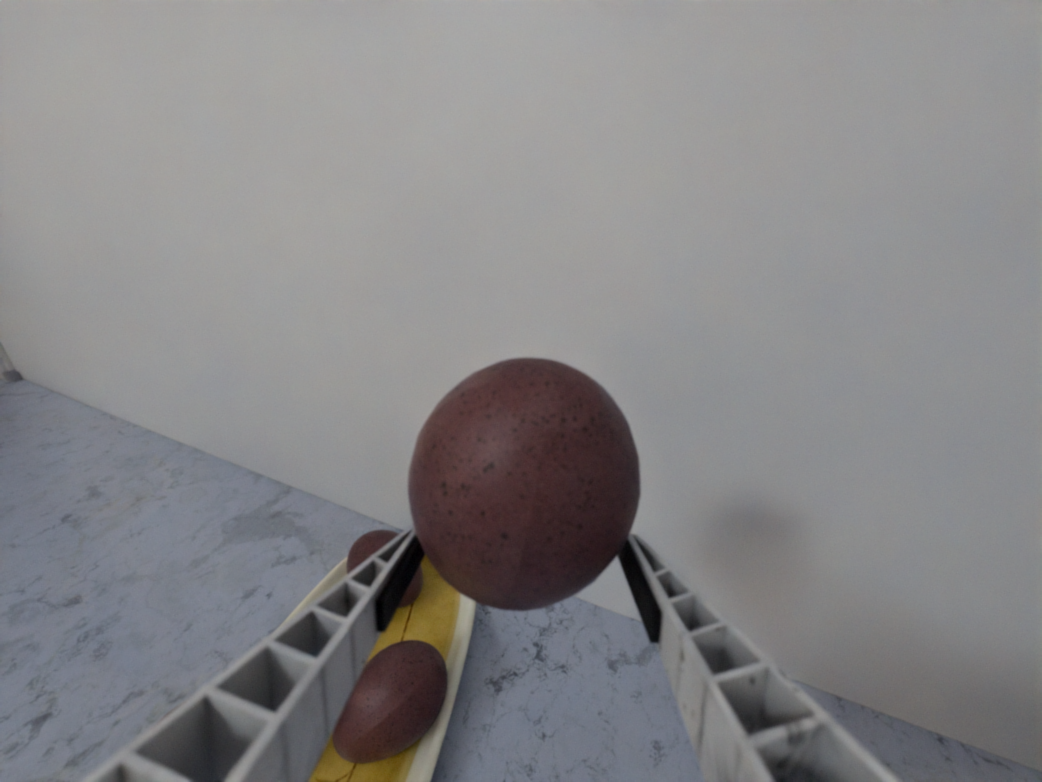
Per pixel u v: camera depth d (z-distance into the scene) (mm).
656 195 229
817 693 309
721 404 259
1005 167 172
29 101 423
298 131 305
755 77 193
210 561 394
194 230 395
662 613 77
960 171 178
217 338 449
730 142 206
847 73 180
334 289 352
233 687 57
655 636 78
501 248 277
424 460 83
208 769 54
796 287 219
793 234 210
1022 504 215
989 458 213
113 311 519
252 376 450
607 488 76
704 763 57
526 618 357
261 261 375
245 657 60
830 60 181
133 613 339
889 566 255
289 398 438
